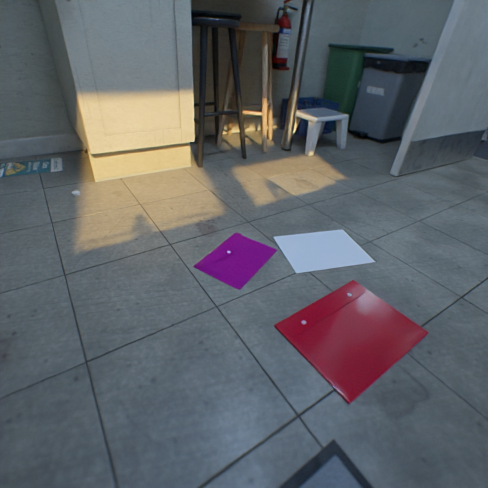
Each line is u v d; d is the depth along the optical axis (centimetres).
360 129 229.8
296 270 95.0
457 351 73.2
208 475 49.8
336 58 223.1
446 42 130.3
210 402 59.7
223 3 176.6
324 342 72.3
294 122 185.7
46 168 149.1
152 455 51.7
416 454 54.1
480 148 226.3
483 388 65.5
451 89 149.2
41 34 141.5
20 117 153.3
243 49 197.3
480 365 70.3
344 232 115.6
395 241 112.4
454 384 65.9
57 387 60.4
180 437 54.3
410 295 88.5
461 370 68.9
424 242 113.0
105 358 66.3
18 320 73.3
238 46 180.3
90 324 73.6
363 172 170.5
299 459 52.5
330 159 186.0
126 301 80.4
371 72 210.0
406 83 200.3
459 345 74.7
